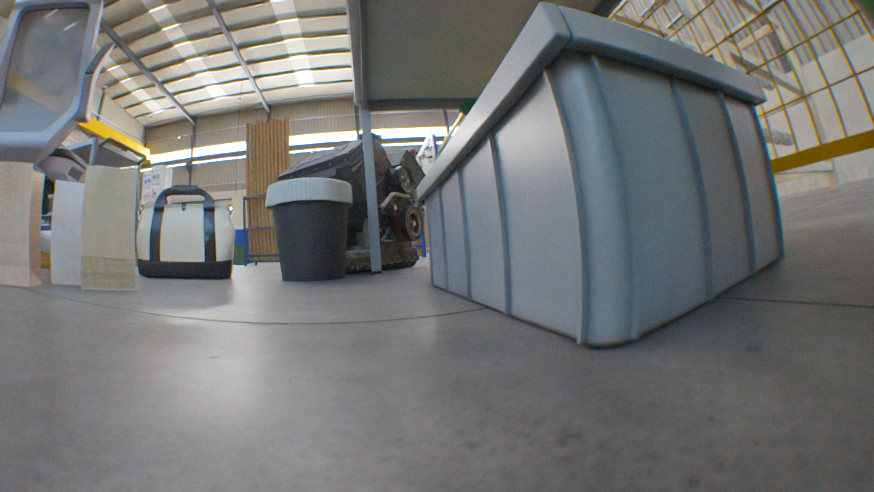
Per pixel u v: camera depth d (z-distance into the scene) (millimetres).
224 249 1247
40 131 685
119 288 589
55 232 547
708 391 51
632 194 137
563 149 175
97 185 591
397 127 21253
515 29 873
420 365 189
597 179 152
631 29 146
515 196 269
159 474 62
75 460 52
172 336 257
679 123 149
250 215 4220
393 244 1632
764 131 861
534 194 232
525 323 246
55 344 156
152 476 60
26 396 74
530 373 139
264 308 473
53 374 108
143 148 20417
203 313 403
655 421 55
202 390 144
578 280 161
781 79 636
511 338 212
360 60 1104
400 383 161
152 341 229
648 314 129
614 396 84
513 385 130
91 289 536
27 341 141
